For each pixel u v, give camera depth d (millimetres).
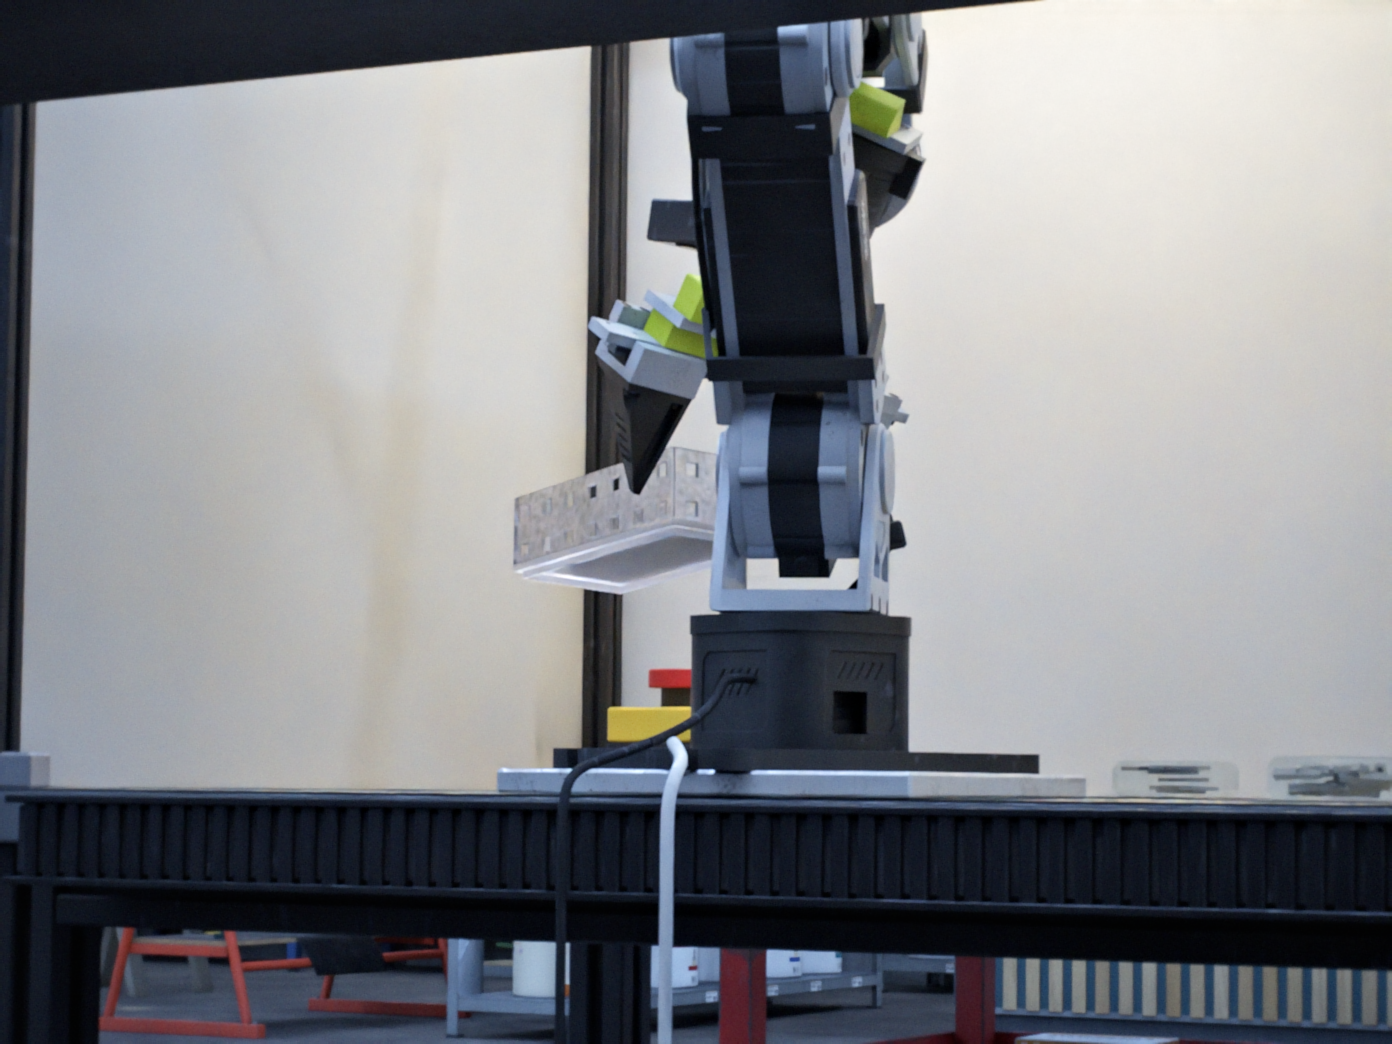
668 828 1536
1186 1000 9880
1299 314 2163
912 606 2269
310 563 2071
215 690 1983
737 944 1593
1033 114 2254
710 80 1577
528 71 2311
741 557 1749
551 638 2320
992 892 1495
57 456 1862
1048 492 2231
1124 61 2228
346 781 2099
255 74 643
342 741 2097
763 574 2320
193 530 1969
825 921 1573
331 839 1649
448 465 2211
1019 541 2238
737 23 596
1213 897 1453
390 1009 11348
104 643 1894
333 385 2097
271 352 2041
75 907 1763
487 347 2256
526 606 2292
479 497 2243
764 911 1598
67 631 1866
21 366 1807
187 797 1687
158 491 1940
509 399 2279
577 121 2368
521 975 10329
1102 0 2238
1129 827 1472
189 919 1731
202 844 1683
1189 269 2198
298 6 586
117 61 633
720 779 1605
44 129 1859
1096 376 2222
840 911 1580
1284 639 2153
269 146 2044
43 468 1851
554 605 2324
